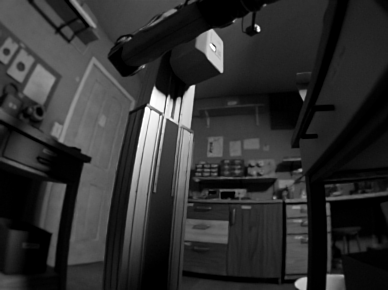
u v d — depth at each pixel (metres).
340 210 1.983
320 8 1.490
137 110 0.680
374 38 0.136
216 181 2.440
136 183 0.573
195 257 1.697
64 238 0.840
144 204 0.575
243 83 2.728
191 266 1.669
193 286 1.417
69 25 1.435
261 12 1.662
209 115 2.922
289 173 2.341
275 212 1.677
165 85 0.760
